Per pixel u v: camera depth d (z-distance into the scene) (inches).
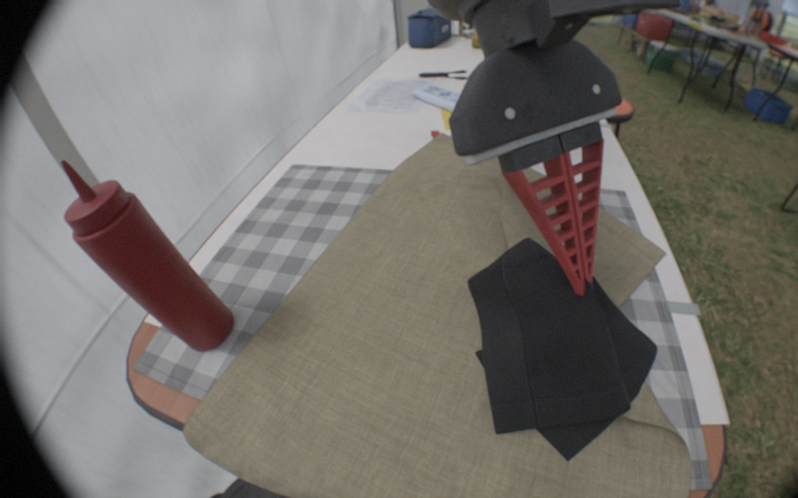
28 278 9.68
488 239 14.45
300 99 30.80
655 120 89.72
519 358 9.54
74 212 6.21
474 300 11.13
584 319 8.29
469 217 15.60
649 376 9.55
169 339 11.12
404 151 20.82
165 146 17.01
